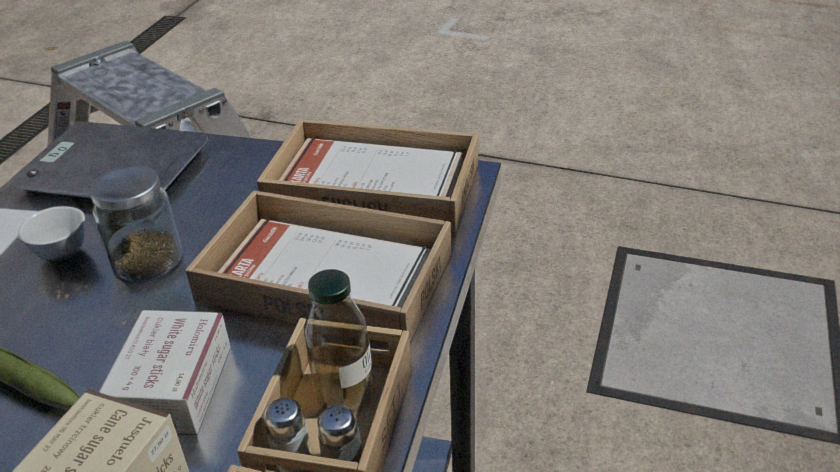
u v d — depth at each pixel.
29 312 1.028
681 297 2.335
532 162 2.943
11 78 3.672
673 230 2.592
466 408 1.519
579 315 2.295
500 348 2.203
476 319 2.298
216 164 1.296
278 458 0.760
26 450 0.853
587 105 3.268
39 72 3.711
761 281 2.377
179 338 0.901
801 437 1.930
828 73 3.415
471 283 1.343
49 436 0.746
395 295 0.993
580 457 1.909
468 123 3.187
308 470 0.811
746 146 2.977
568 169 2.903
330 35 3.917
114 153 1.292
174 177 1.233
